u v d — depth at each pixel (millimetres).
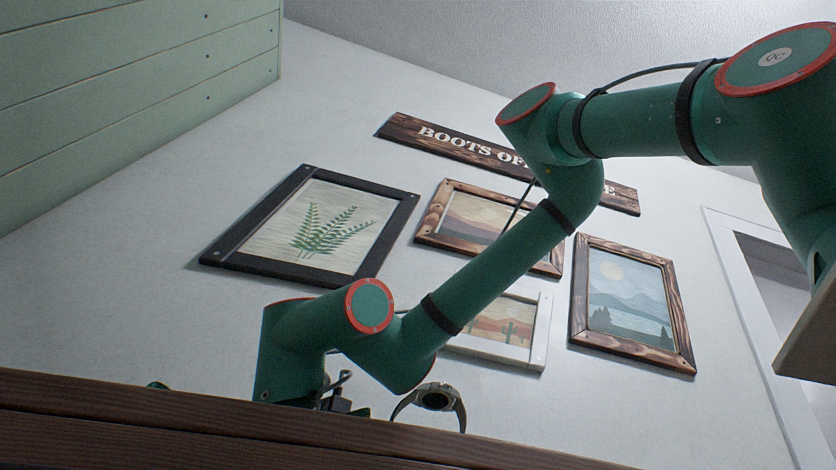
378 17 1993
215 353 877
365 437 455
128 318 880
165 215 1066
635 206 1767
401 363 734
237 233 1063
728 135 481
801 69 416
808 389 3268
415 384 751
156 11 1070
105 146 1060
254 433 430
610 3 1974
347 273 1084
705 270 1625
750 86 437
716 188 2213
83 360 811
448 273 1195
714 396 1196
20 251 915
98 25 956
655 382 1159
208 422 427
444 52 2066
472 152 1656
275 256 1060
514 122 729
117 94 1045
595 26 2019
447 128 1726
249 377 863
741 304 1511
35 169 934
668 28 2030
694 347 1305
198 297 946
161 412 423
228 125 1359
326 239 1141
